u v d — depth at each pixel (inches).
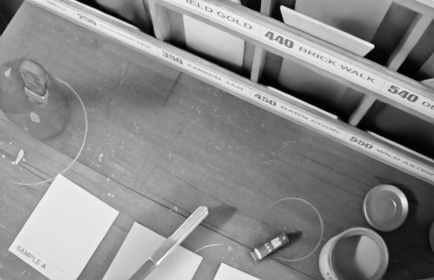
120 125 31.45
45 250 28.93
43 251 28.91
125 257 28.45
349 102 23.84
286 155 29.91
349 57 18.45
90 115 31.85
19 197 30.29
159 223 29.10
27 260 28.78
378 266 25.29
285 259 27.72
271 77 25.71
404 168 24.38
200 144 30.61
